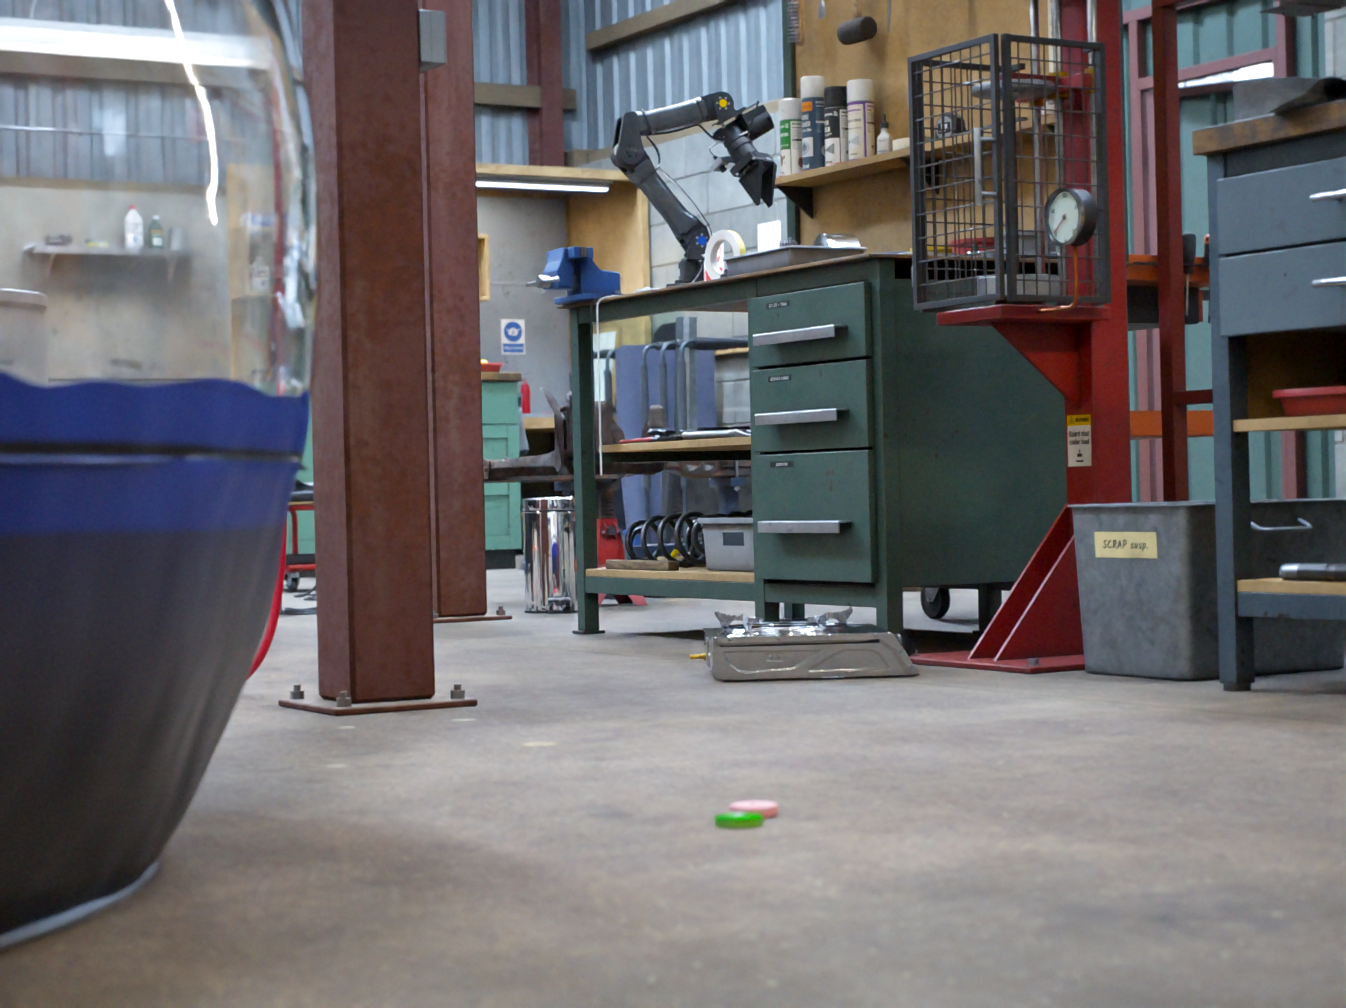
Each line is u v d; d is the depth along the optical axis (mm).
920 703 3773
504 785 2847
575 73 14413
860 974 1696
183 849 2389
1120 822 2413
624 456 5906
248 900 2075
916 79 4609
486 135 14107
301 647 5590
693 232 5619
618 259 13592
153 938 1905
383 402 3903
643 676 4461
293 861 2292
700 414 12607
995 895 2006
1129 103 10416
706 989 1658
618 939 1851
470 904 2026
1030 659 4329
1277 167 3737
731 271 5221
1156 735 3219
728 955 1777
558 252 5719
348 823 2549
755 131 5658
